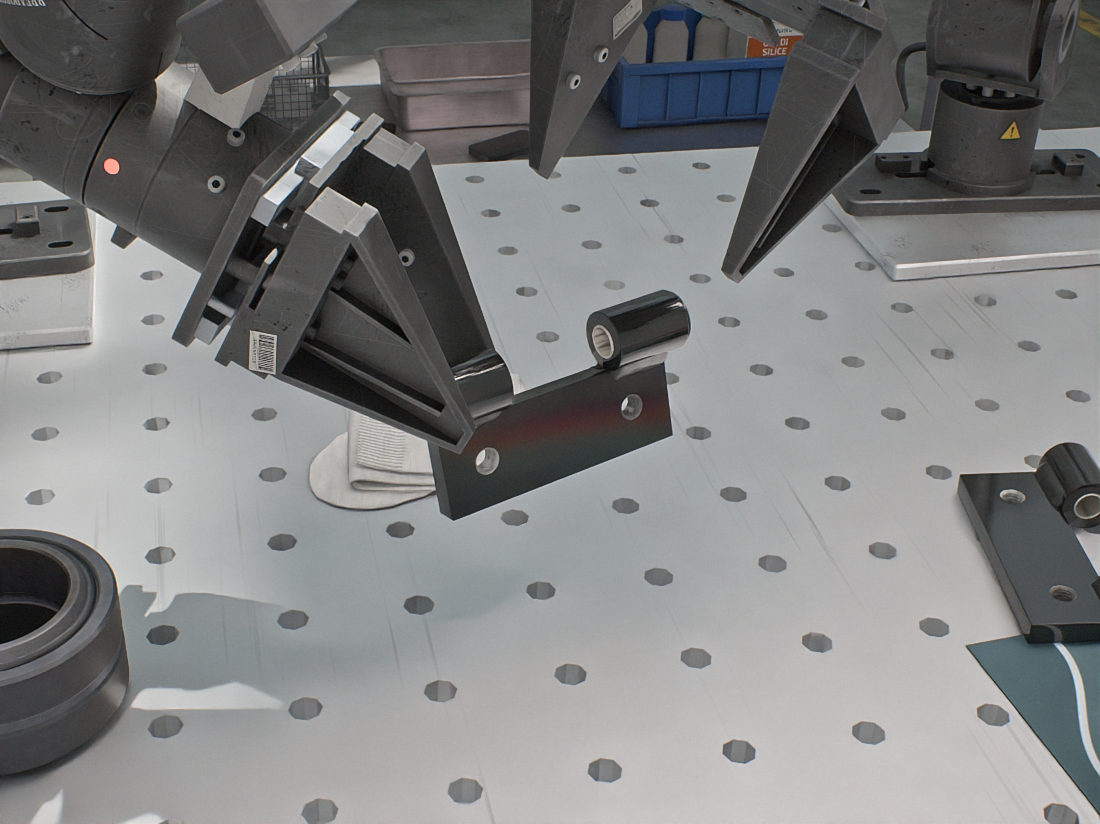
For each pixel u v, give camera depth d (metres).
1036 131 0.946
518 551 0.663
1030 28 0.876
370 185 0.574
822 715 0.584
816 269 0.903
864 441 0.747
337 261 0.515
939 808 0.546
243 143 0.536
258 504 0.685
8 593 0.586
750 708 0.586
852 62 0.518
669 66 2.638
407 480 0.694
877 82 0.536
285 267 0.520
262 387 0.769
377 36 3.759
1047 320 0.859
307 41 0.480
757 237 0.563
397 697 0.584
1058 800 0.551
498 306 0.850
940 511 0.700
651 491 0.705
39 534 0.585
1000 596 0.649
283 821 0.530
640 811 0.540
